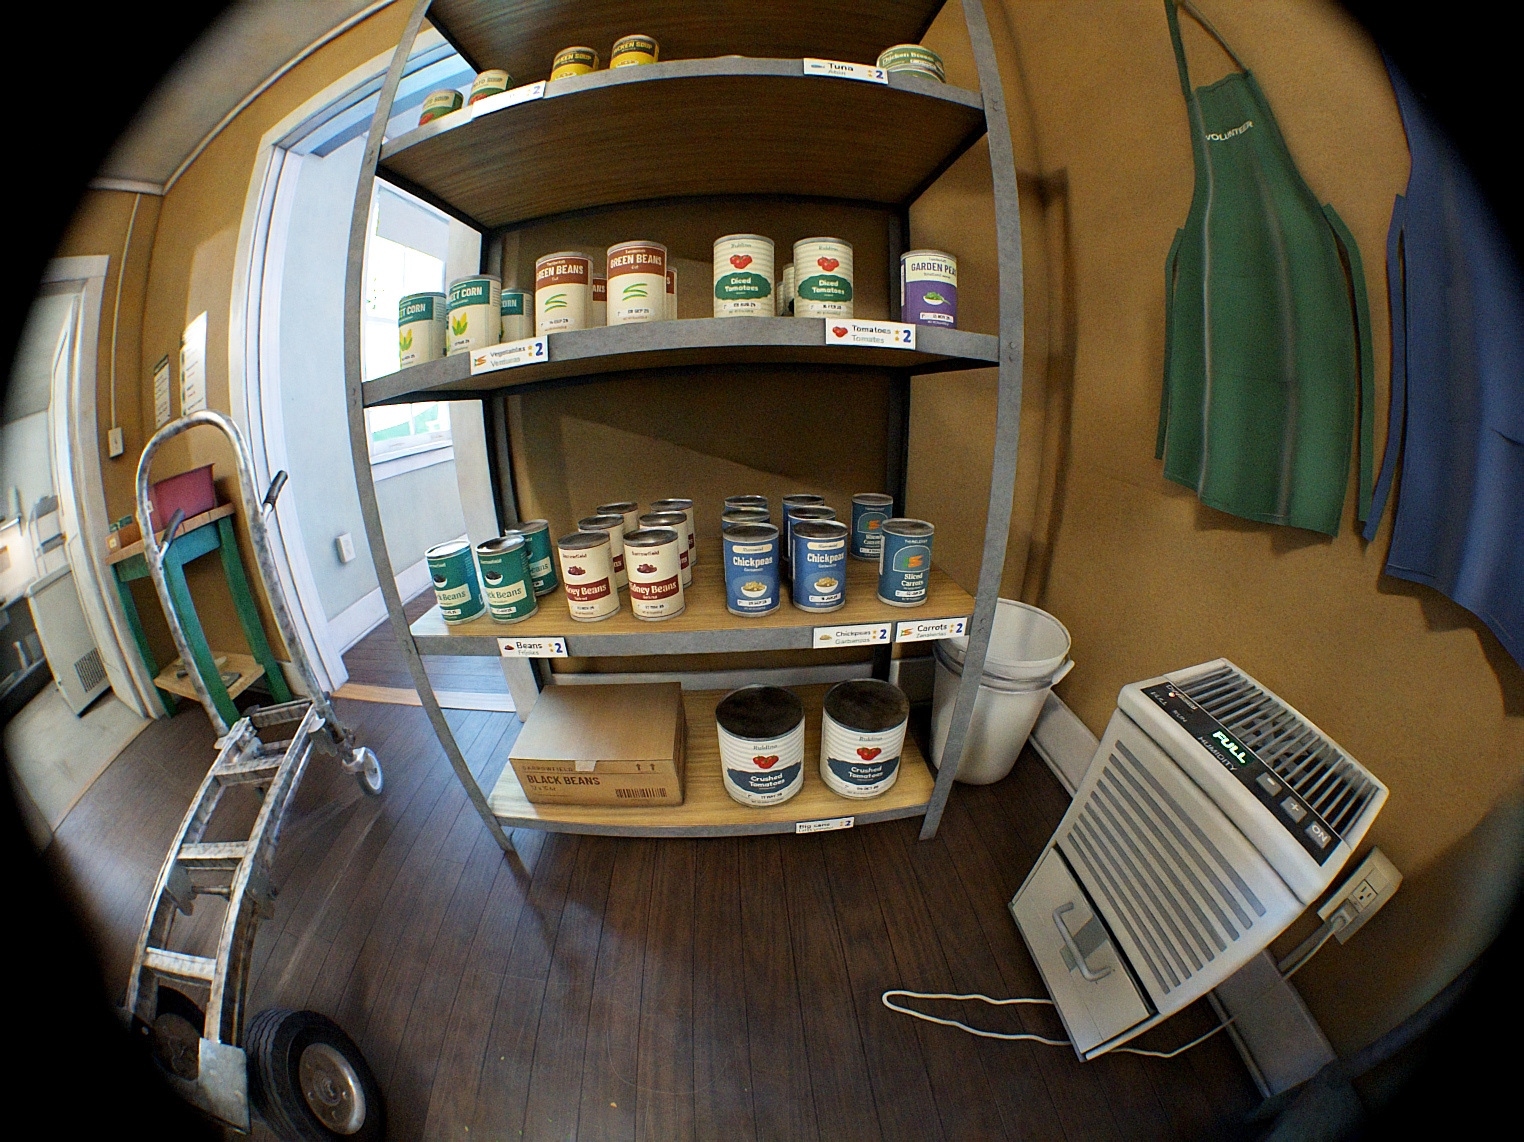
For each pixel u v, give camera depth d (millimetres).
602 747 736
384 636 1519
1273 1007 176
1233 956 178
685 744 912
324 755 824
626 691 899
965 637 1052
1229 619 495
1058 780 905
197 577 786
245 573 840
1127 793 394
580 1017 434
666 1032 436
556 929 581
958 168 722
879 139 486
